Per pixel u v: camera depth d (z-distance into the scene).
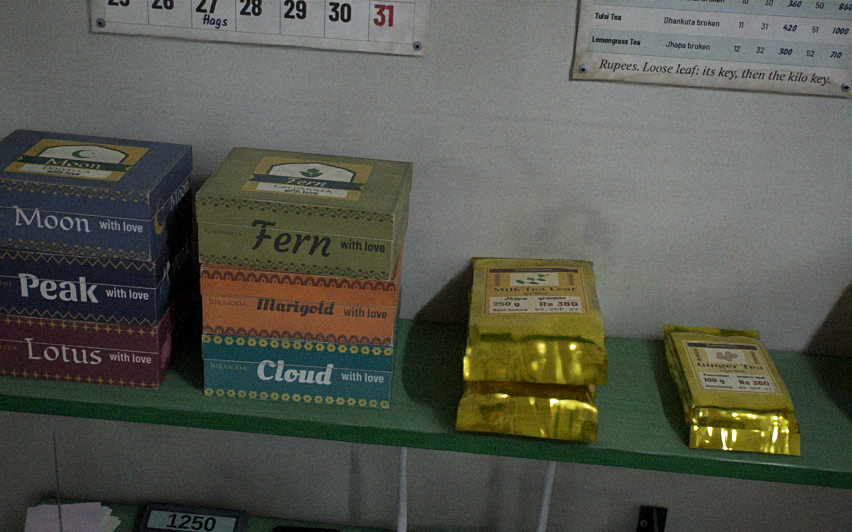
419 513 1.261
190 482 1.271
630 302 1.138
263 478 1.261
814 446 0.989
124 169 0.987
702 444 0.974
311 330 0.982
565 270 1.074
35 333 1.005
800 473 0.964
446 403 1.021
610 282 1.132
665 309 1.138
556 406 0.957
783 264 1.108
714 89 1.048
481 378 0.946
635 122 1.066
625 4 1.019
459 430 0.963
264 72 1.079
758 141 1.063
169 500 1.283
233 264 0.967
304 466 1.250
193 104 1.097
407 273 1.148
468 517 1.257
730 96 1.049
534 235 1.119
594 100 1.061
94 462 1.272
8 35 1.087
